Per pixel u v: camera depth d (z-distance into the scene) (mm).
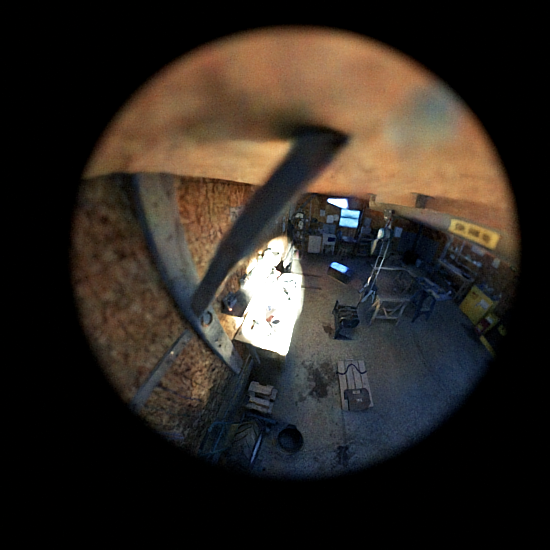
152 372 348
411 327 2115
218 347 925
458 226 428
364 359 1690
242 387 1218
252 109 145
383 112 119
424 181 395
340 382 1310
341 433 770
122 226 297
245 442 466
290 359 1755
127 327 298
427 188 488
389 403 986
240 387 1166
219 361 990
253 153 374
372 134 193
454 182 262
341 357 1768
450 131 60
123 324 282
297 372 1566
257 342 1259
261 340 1287
